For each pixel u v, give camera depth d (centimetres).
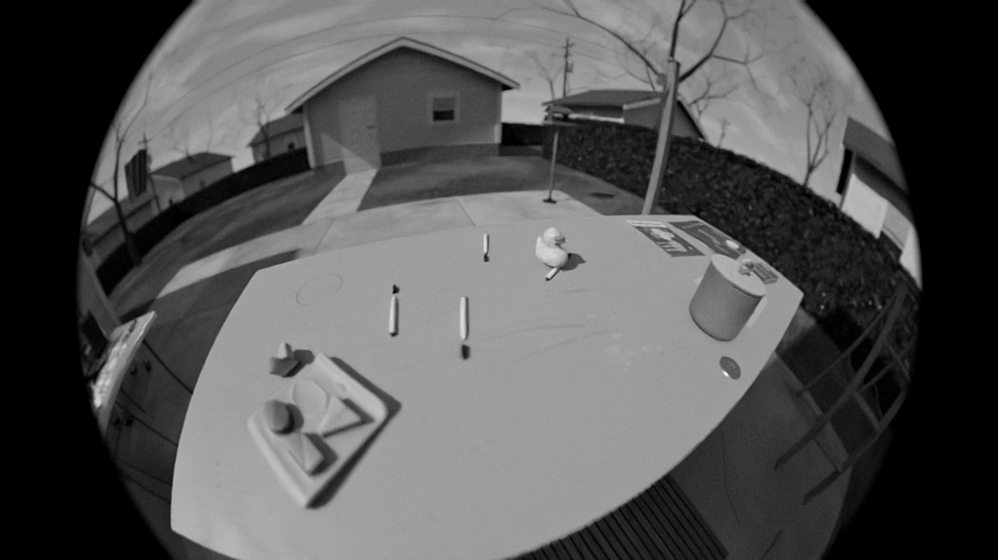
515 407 31.5
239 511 12.0
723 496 58.4
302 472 19.1
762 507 44.1
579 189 414.1
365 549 15.0
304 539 13.5
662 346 39.6
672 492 66.8
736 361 35.2
